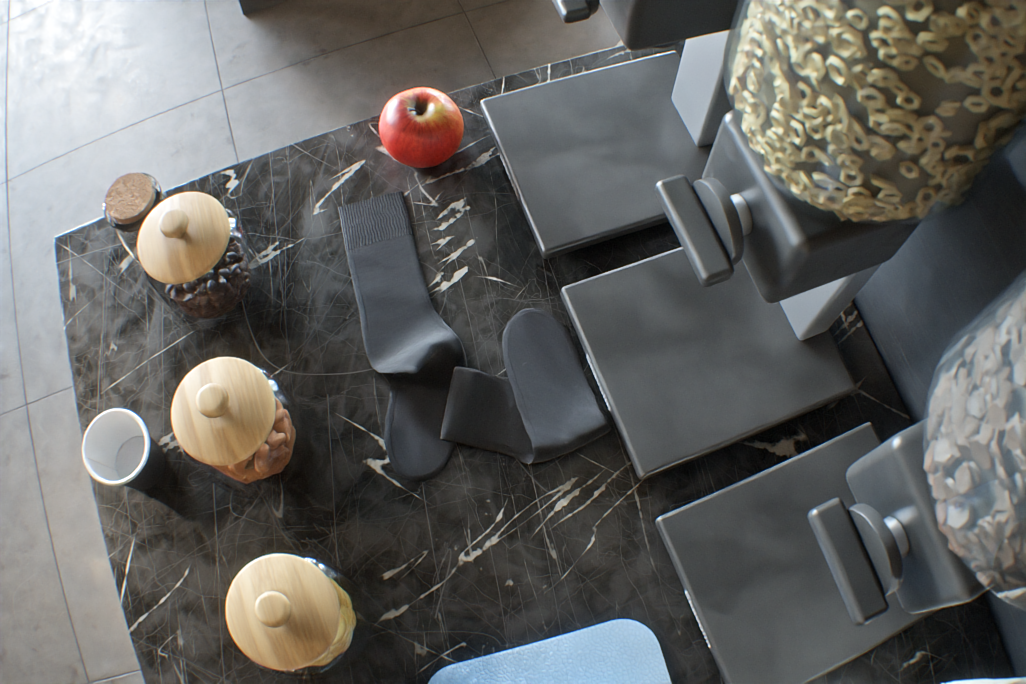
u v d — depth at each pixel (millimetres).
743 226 482
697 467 688
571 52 1947
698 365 697
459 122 743
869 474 438
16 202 1786
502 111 781
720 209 467
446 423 682
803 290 503
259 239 752
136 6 2005
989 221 524
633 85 796
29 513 1526
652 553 662
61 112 1880
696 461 689
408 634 635
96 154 1832
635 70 803
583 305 714
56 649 1430
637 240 759
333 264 744
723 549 644
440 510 671
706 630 623
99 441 641
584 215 744
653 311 713
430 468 680
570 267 748
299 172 778
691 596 632
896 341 696
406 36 1956
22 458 1567
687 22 560
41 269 1723
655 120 782
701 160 768
